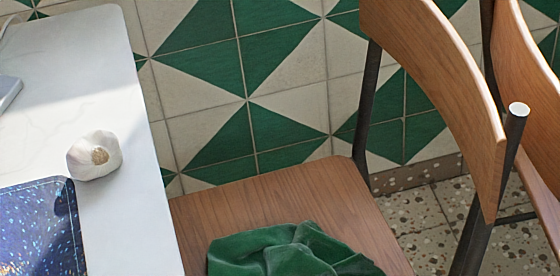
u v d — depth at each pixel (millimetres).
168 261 1041
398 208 1991
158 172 1129
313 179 1478
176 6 1511
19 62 1278
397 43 1277
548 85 1057
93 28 1313
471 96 1090
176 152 1757
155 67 1593
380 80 1756
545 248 1895
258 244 1365
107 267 1042
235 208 1452
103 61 1266
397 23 1251
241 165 1830
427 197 2004
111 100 1216
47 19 1334
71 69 1261
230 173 1839
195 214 1451
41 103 1222
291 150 1835
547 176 1130
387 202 2004
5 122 1205
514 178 2019
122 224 1081
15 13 1444
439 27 1138
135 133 1174
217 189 1480
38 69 1266
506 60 1187
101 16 1329
